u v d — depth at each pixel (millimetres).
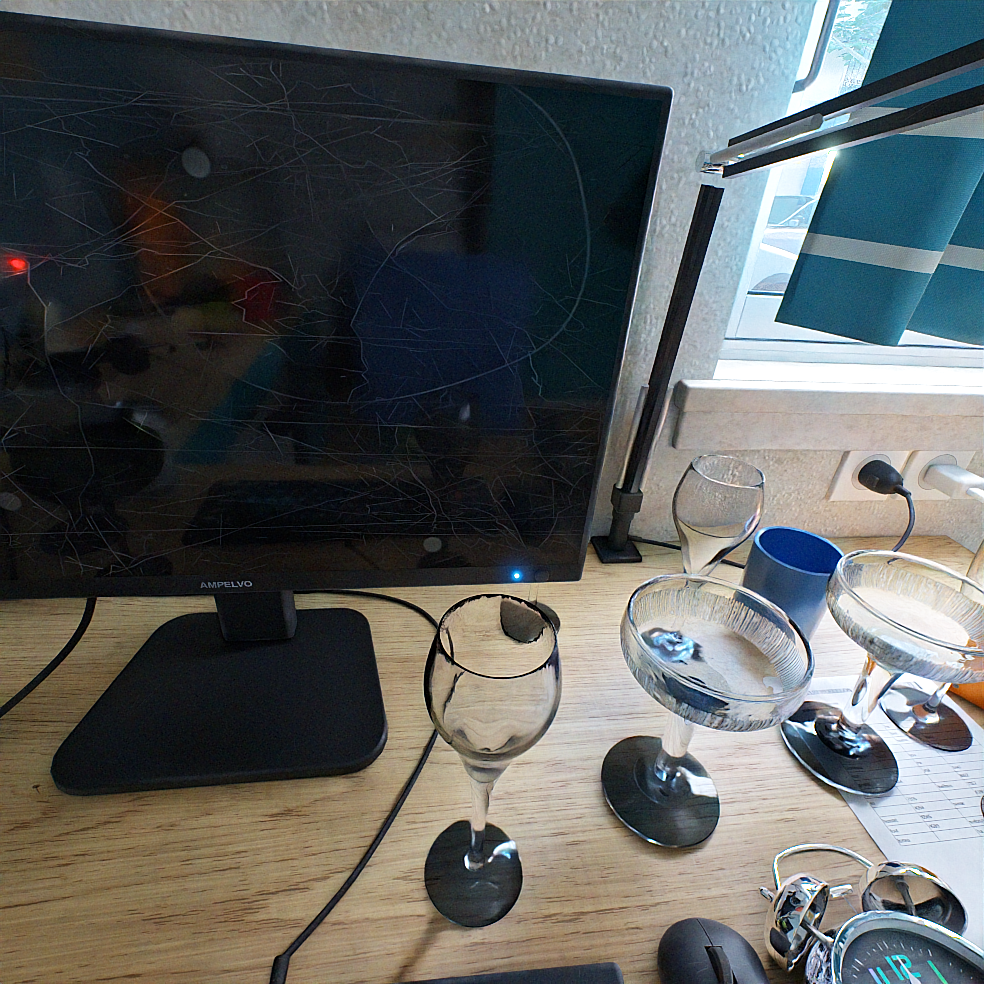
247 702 421
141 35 241
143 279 288
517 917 318
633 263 319
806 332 669
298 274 297
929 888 321
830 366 672
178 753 380
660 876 343
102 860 329
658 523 675
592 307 328
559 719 441
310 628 495
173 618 511
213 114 258
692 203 497
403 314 315
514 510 393
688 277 474
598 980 281
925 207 418
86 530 356
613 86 274
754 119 470
